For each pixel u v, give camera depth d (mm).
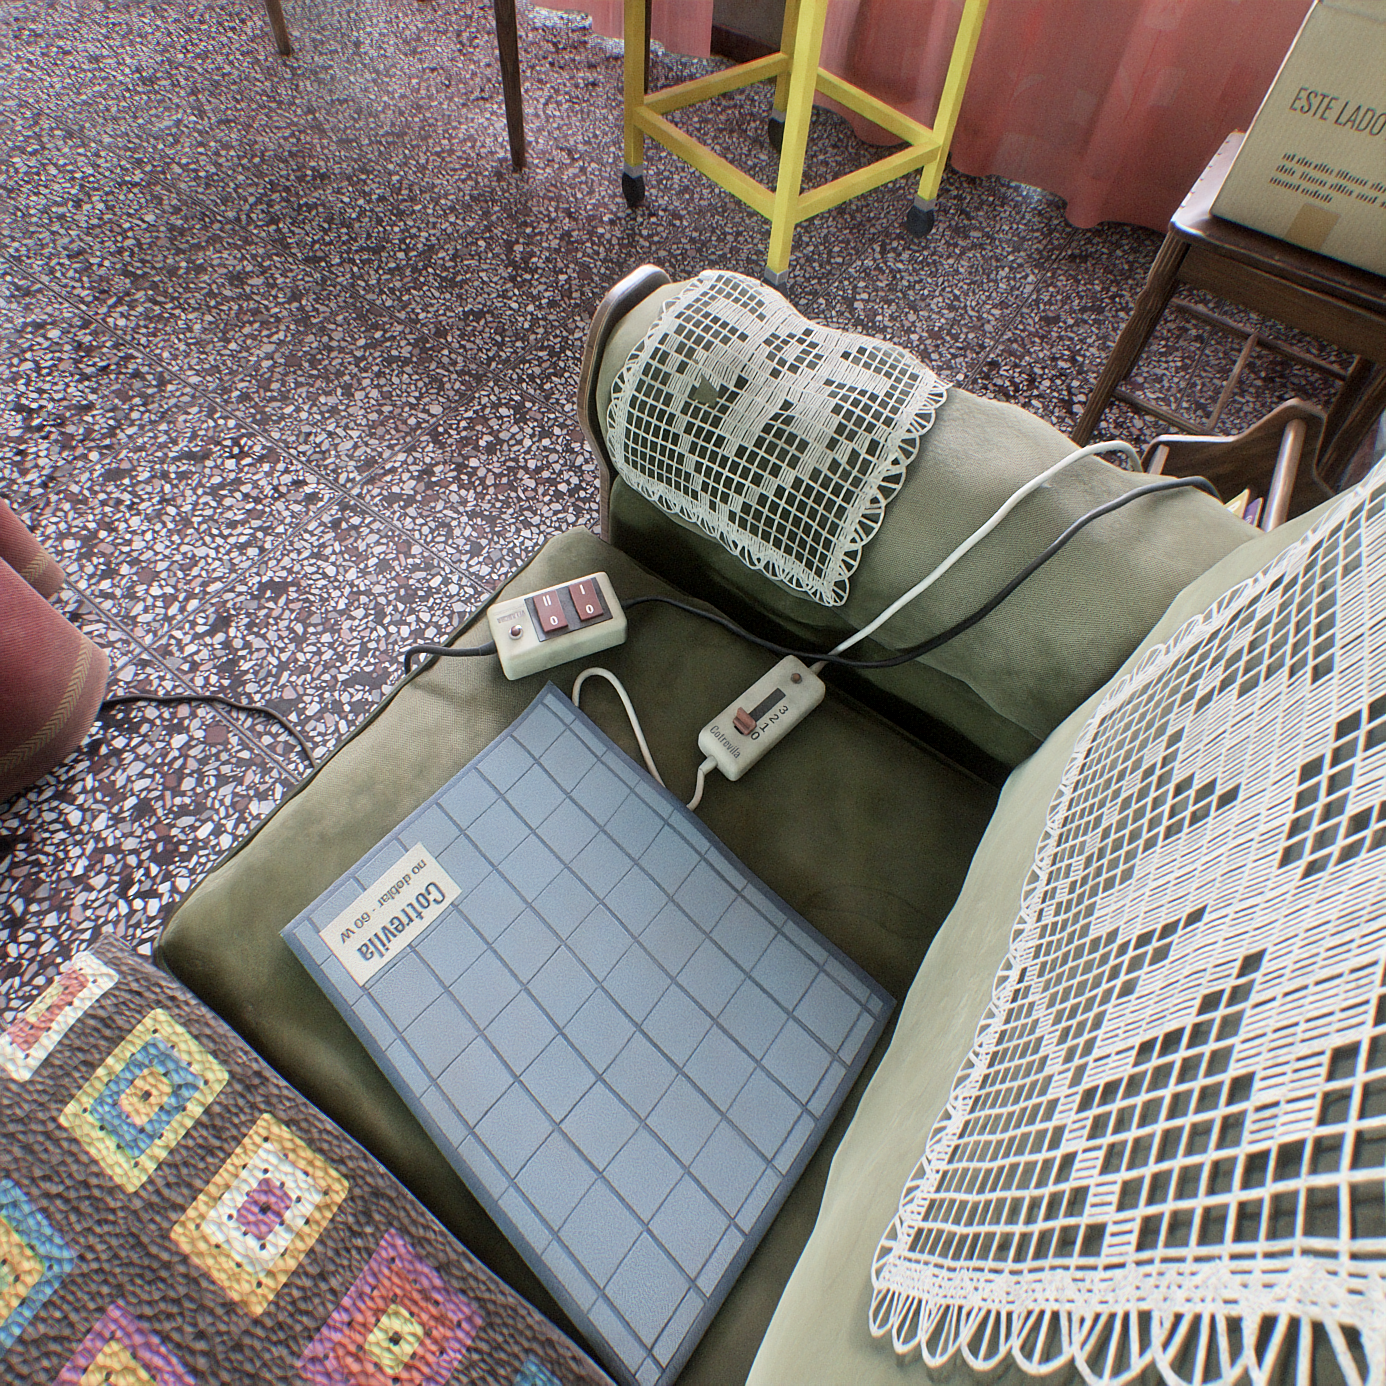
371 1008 564
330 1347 468
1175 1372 182
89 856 1072
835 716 733
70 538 1361
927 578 632
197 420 1535
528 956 593
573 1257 495
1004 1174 280
